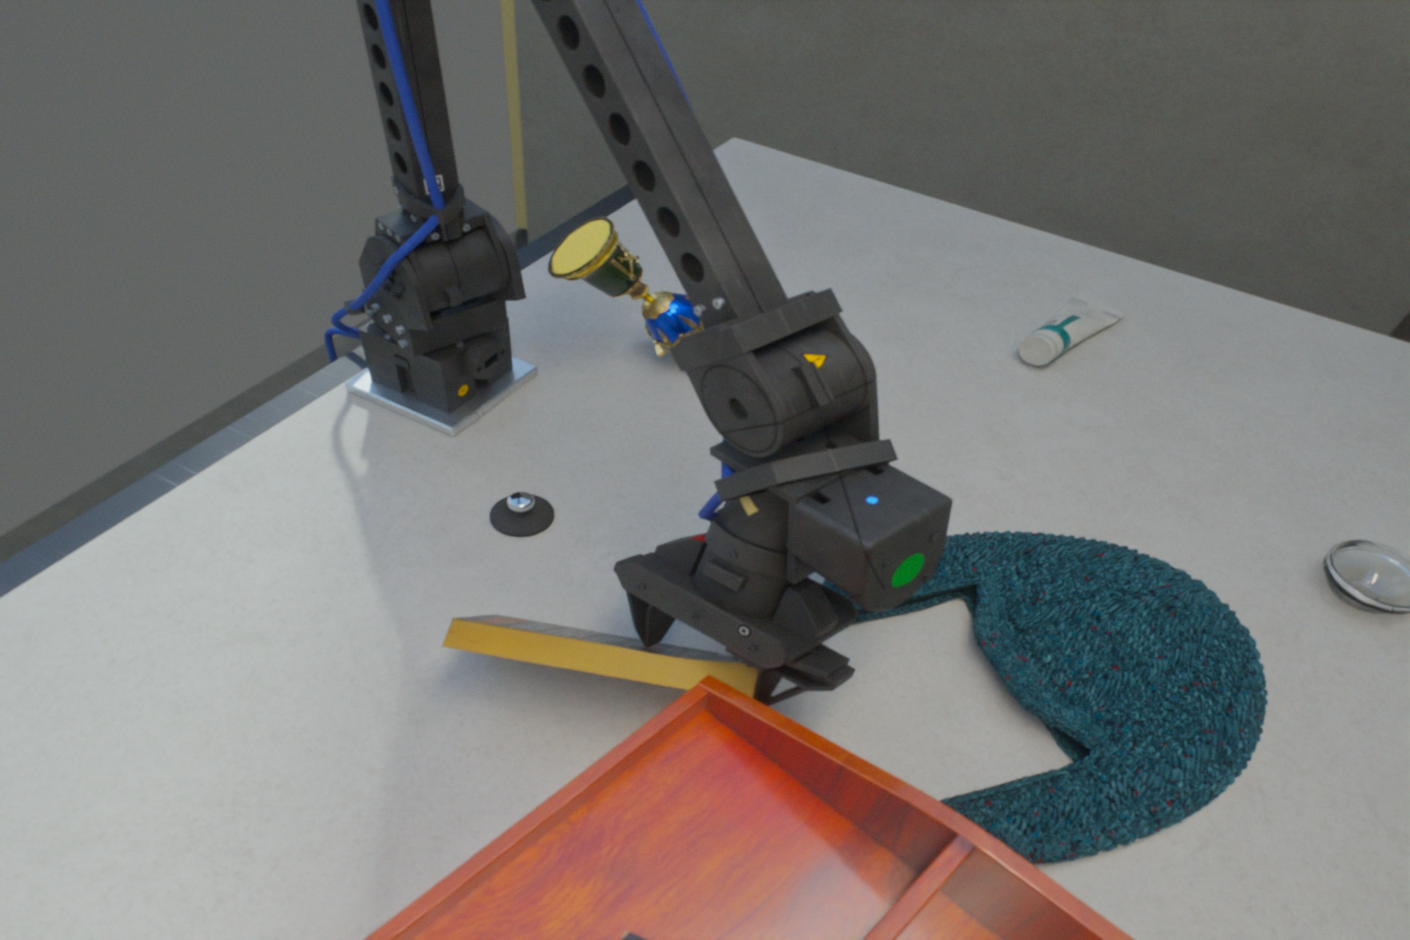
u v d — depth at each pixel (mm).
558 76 1986
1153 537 816
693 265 495
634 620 606
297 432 813
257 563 710
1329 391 994
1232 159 1511
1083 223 1693
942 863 433
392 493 773
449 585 712
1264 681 690
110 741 600
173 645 654
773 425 467
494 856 462
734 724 540
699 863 488
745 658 533
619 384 898
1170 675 681
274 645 661
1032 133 1625
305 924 534
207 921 530
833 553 484
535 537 753
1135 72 1489
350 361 891
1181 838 619
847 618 583
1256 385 990
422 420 829
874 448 508
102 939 519
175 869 549
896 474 505
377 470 790
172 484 762
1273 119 1447
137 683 631
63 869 543
